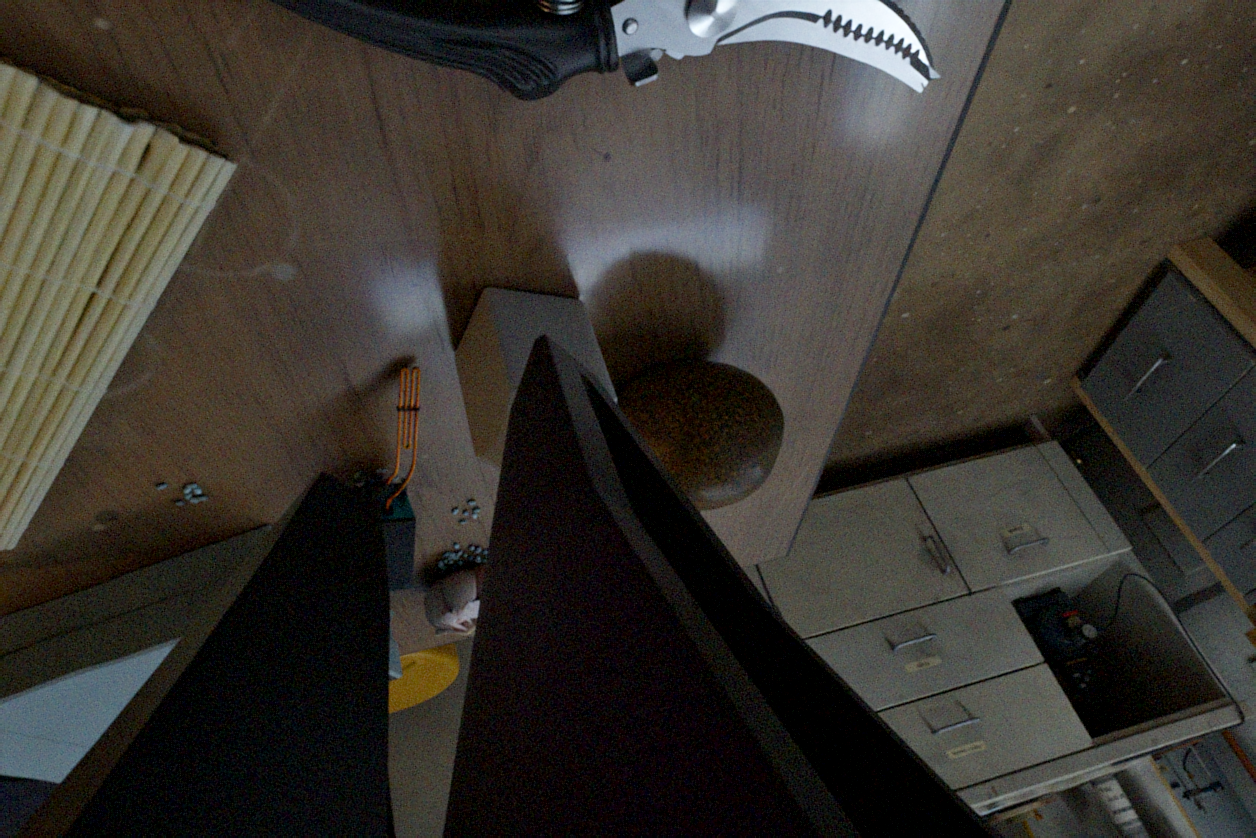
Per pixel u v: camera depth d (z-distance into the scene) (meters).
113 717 0.450
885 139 0.321
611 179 0.300
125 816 0.073
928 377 1.994
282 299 0.305
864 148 0.322
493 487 0.455
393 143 0.264
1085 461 2.404
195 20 0.218
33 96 0.213
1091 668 2.071
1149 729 1.834
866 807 0.064
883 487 2.176
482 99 0.260
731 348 0.408
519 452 0.072
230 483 0.388
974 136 1.363
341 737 0.094
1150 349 1.911
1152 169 1.564
